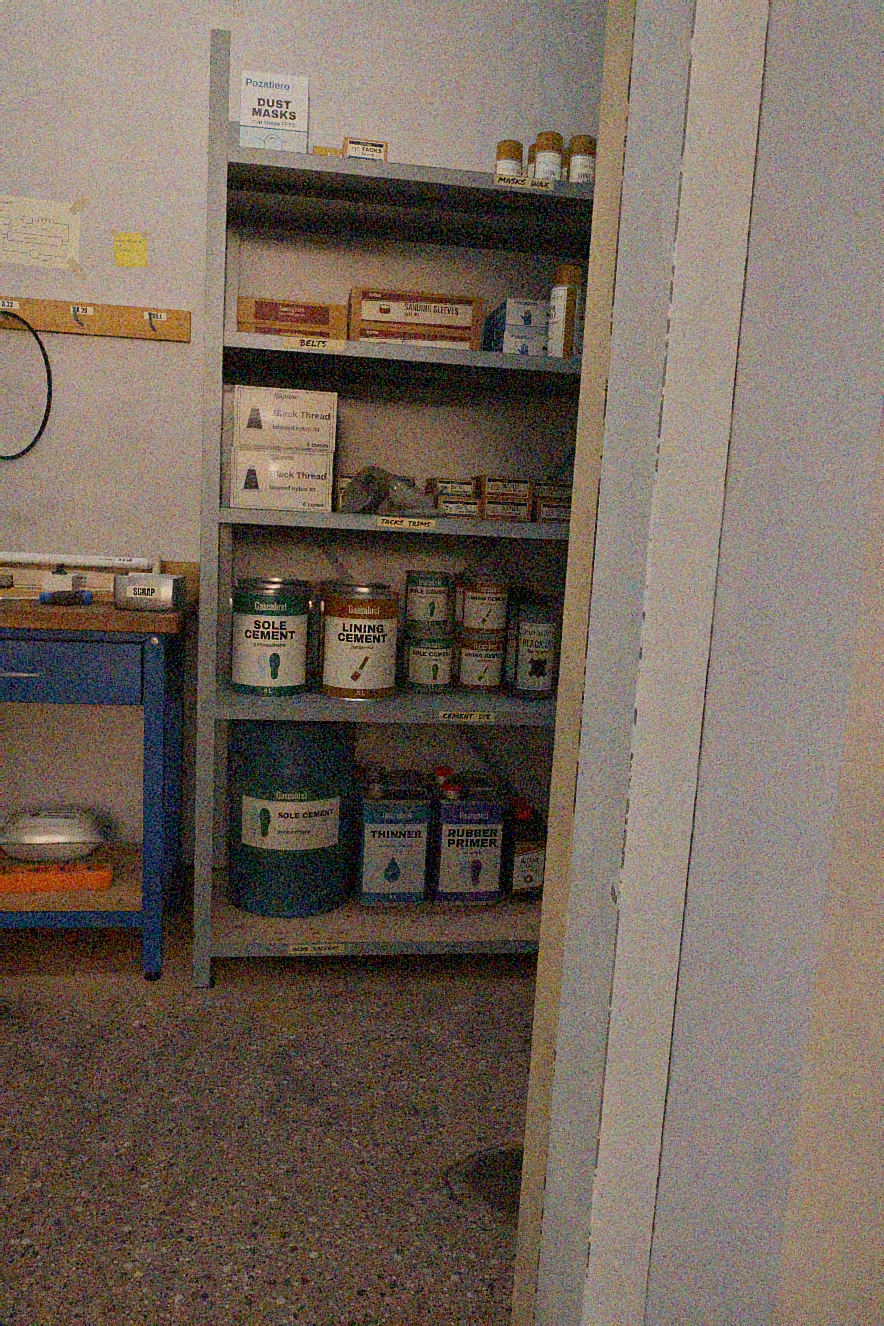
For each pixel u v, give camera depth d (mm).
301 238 2325
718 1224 430
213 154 1838
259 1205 1450
